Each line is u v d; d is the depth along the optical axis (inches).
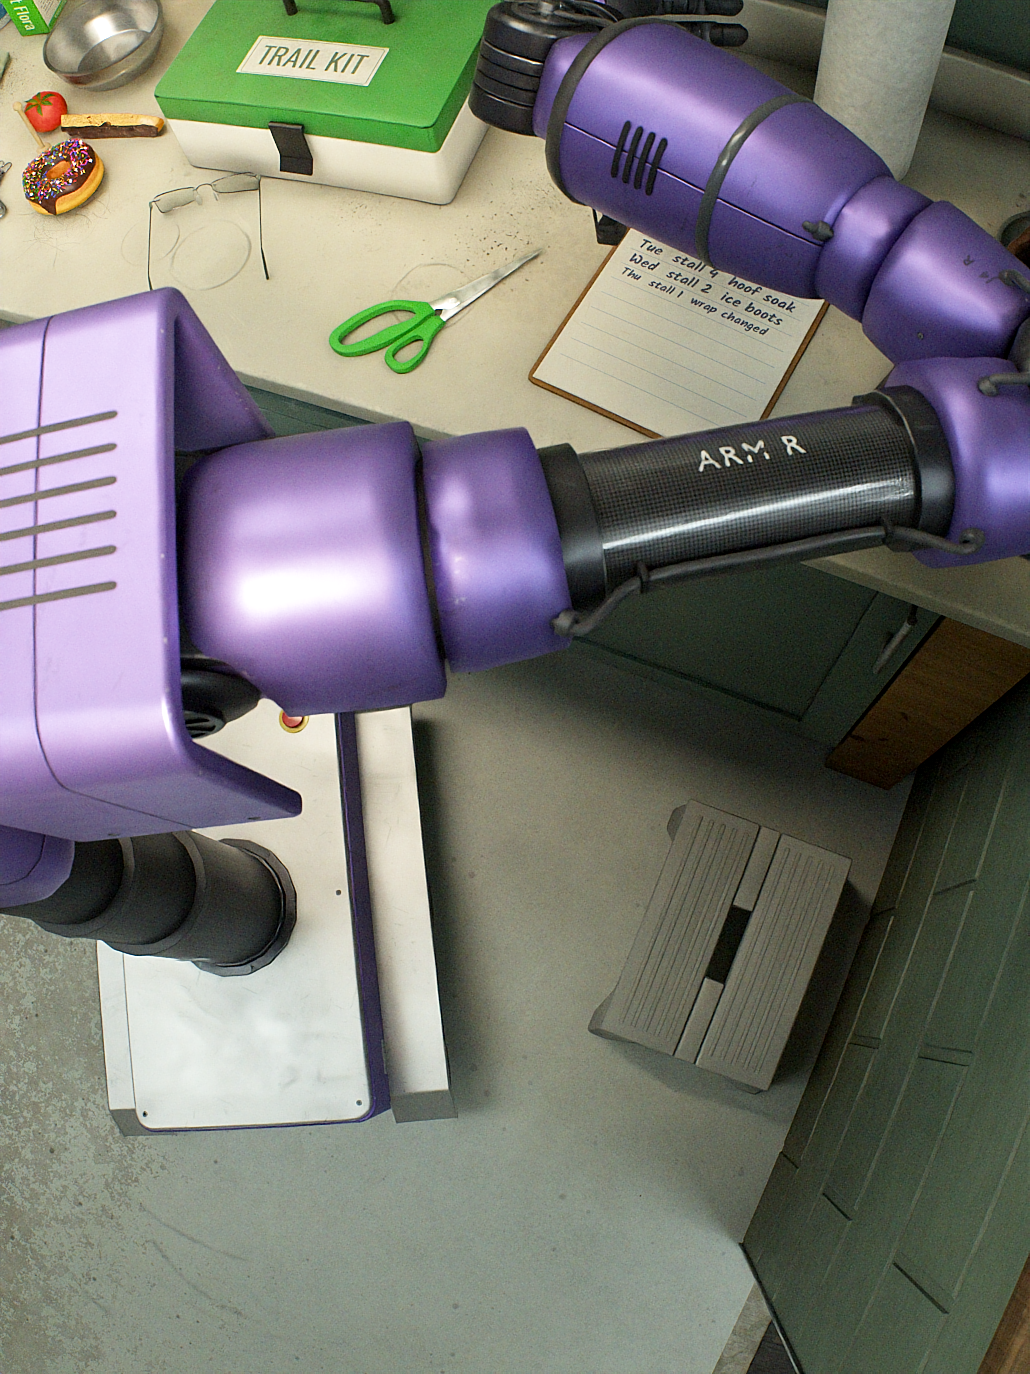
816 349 41.34
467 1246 66.89
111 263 45.98
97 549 16.12
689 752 73.87
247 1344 66.19
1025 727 47.82
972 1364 25.24
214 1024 61.31
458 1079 69.83
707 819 63.21
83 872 40.23
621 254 43.02
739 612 53.11
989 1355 21.17
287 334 43.83
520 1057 69.83
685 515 19.65
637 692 75.28
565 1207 67.01
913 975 51.74
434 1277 66.52
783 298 41.81
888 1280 35.46
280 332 43.90
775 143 22.96
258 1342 66.18
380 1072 62.08
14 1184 70.36
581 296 42.74
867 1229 40.87
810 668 56.42
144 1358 66.36
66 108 48.45
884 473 19.84
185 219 46.16
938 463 19.68
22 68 50.77
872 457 19.82
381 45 41.40
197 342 18.92
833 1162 52.01
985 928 42.79
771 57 45.36
